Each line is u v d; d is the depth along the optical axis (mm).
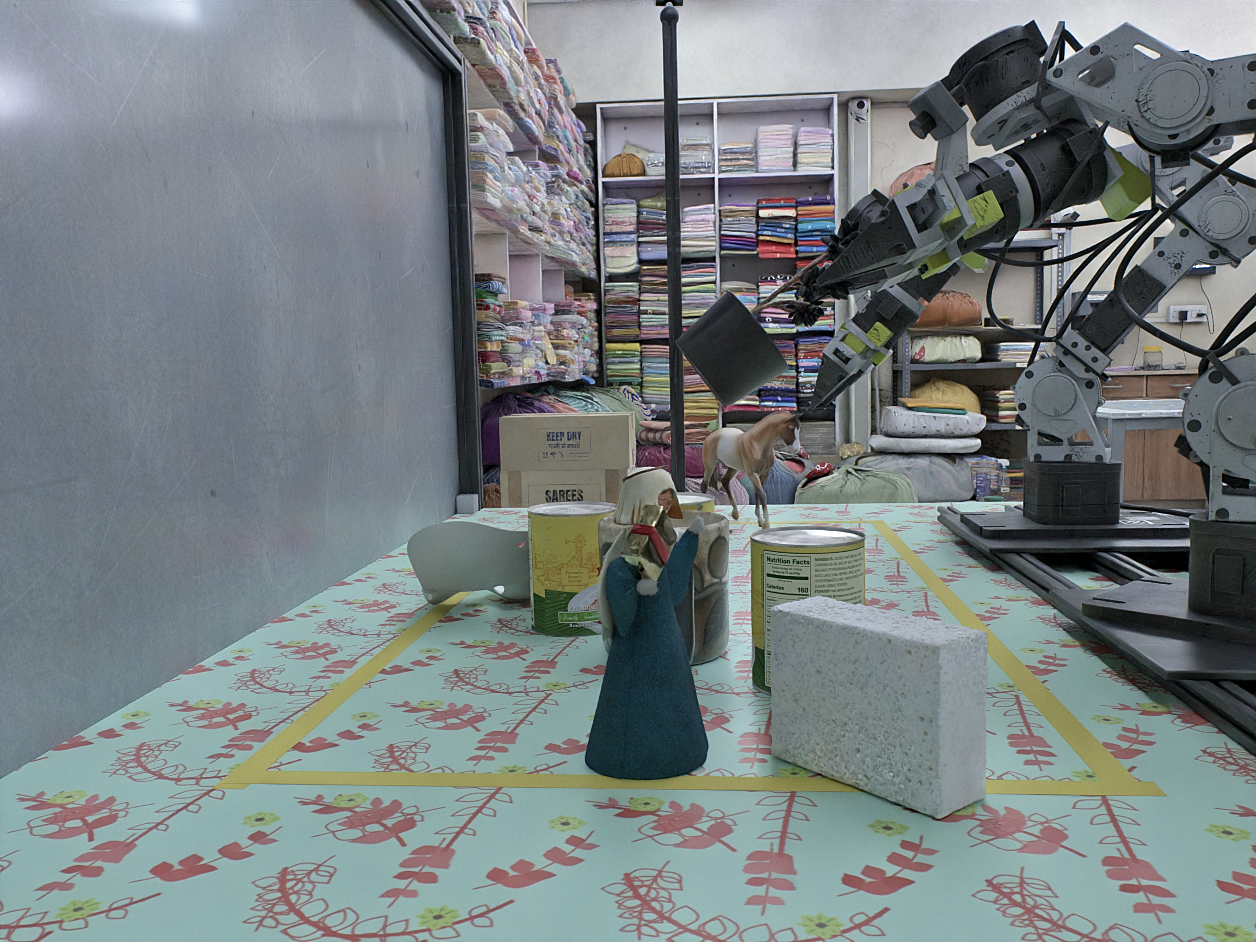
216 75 842
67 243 646
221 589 837
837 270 739
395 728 644
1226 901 419
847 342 1167
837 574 668
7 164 592
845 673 534
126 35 714
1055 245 6107
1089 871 446
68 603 641
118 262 700
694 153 6145
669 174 1504
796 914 417
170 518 761
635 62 6105
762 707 666
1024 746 589
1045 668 734
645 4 6066
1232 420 699
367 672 764
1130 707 649
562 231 5082
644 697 560
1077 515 1112
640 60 6102
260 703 699
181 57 787
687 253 6180
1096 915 411
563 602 847
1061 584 904
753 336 744
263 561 914
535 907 428
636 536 532
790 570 669
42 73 624
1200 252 1044
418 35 1372
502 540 890
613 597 546
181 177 784
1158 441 6022
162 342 754
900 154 6370
